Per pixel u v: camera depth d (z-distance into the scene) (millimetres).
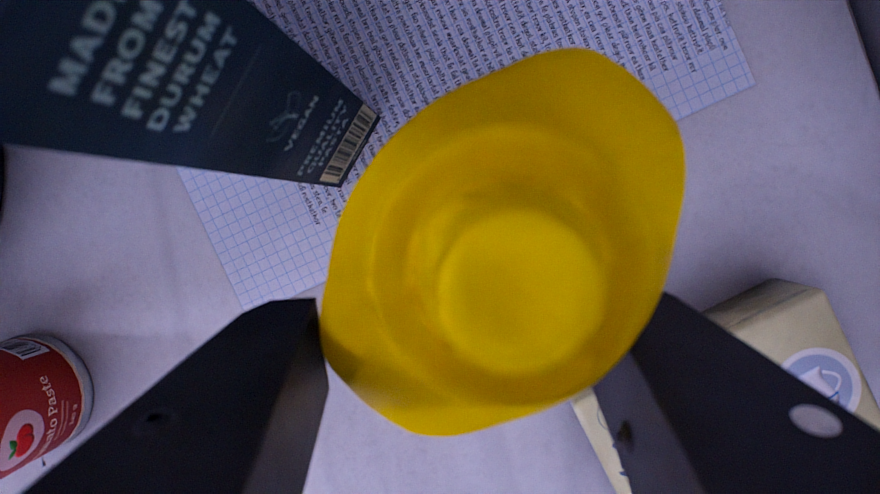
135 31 84
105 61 82
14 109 72
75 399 257
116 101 89
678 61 241
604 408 125
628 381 107
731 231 245
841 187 241
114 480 83
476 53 246
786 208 243
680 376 99
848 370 209
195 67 103
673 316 116
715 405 92
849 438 84
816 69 238
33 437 234
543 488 259
